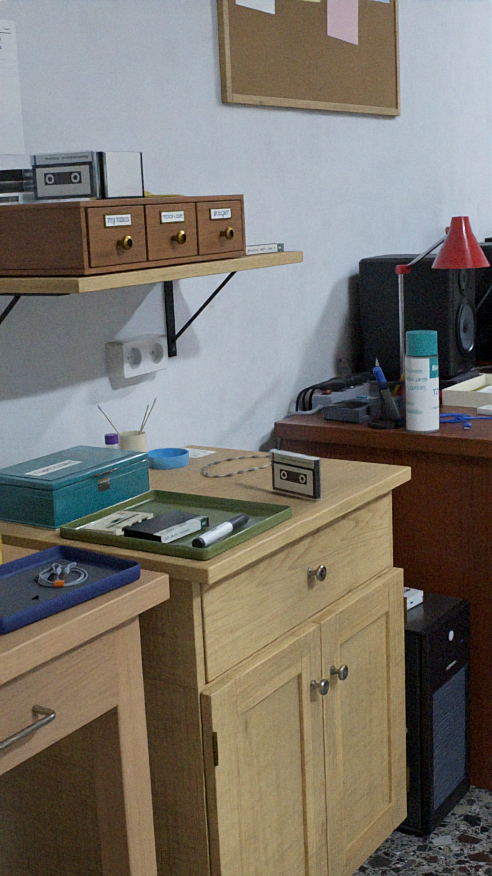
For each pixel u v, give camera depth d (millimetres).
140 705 1505
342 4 2646
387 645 2021
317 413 2527
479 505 2234
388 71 2866
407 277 2682
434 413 2265
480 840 2164
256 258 1901
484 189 3475
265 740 1698
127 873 1521
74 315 1979
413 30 2992
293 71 2492
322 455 2414
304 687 1769
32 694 1317
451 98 3224
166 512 1768
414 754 2148
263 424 2519
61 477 1721
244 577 1632
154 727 1624
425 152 3107
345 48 2675
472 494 2237
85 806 1740
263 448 2526
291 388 2607
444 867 2083
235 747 1614
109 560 1500
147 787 1531
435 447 2248
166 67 2138
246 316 2430
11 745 1294
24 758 1314
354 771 1957
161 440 2214
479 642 2293
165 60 2133
